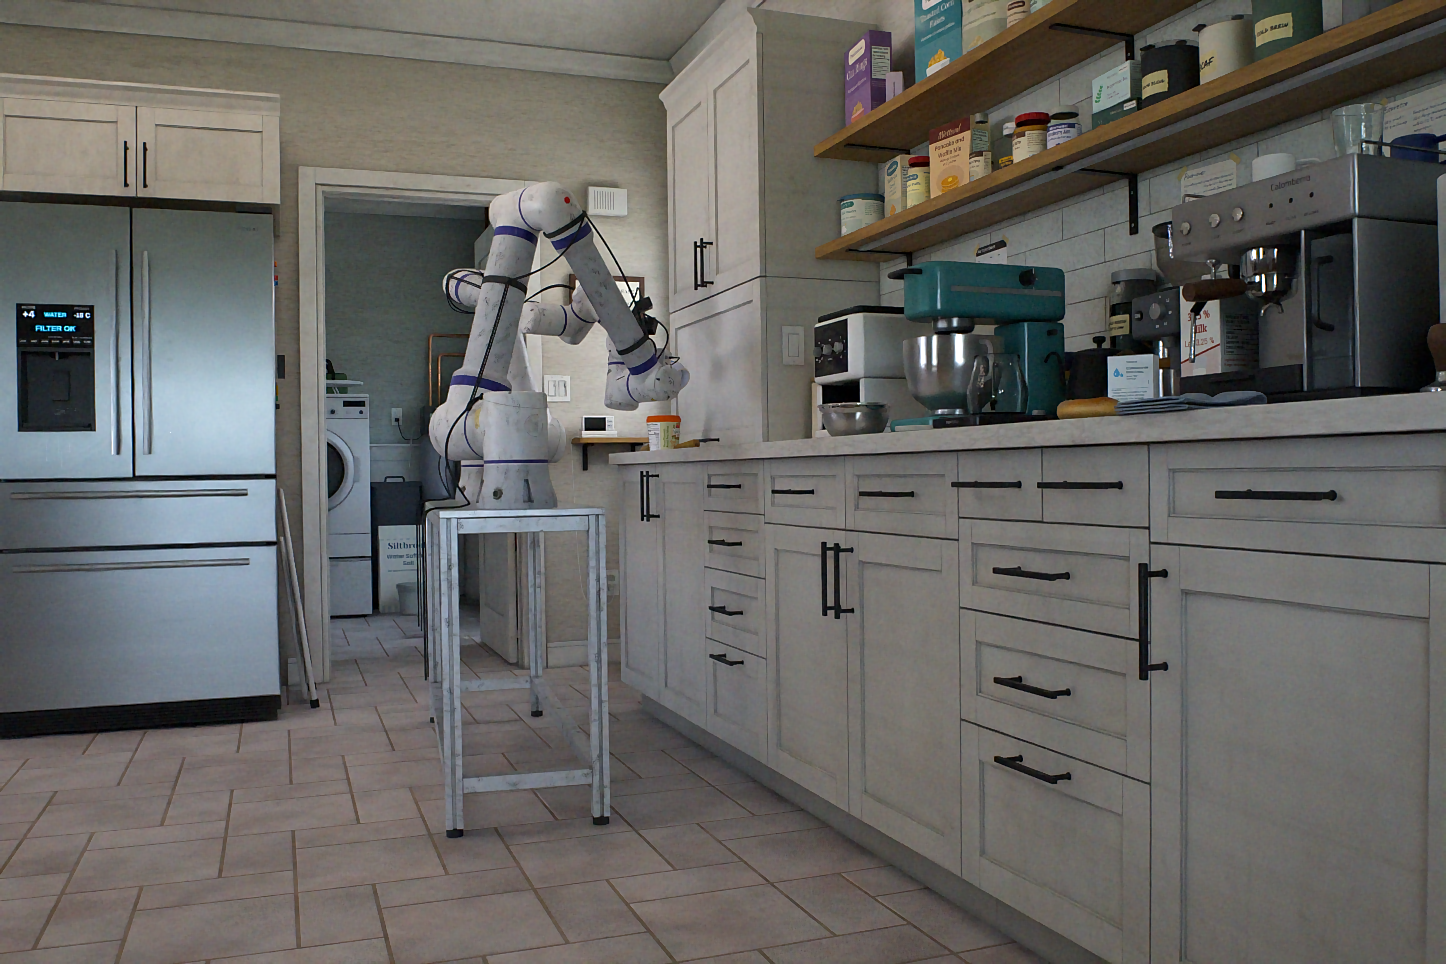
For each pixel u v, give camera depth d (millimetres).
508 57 5094
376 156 4935
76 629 3849
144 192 4081
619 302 3205
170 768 3429
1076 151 2349
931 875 2368
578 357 5243
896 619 2352
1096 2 2339
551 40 5048
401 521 7626
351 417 7081
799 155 3526
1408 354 1513
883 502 2395
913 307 2435
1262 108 2057
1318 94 1977
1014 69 2738
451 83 5042
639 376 3297
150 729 3971
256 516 4046
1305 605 1398
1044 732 1885
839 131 3335
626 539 4161
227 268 4009
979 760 2066
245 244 4029
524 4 4650
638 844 2691
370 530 7126
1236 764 1510
